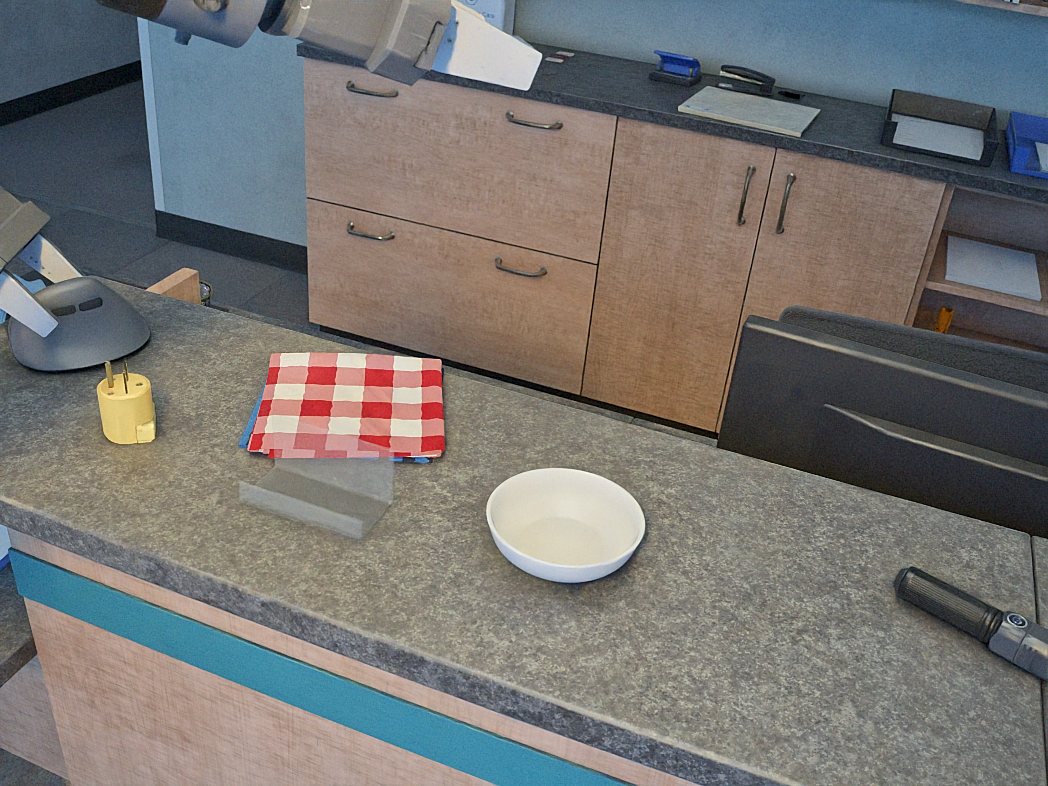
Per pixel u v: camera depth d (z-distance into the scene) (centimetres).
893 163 220.4
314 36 47.3
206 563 68.0
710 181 238.9
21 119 464.8
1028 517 84.1
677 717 60.2
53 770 166.3
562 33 279.3
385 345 304.5
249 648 90.3
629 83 253.3
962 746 59.9
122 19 510.4
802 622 68.1
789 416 91.4
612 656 64.0
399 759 90.6
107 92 510.5
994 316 270.3
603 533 73.0
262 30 49.7
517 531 72.4
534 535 72.3
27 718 161.1
